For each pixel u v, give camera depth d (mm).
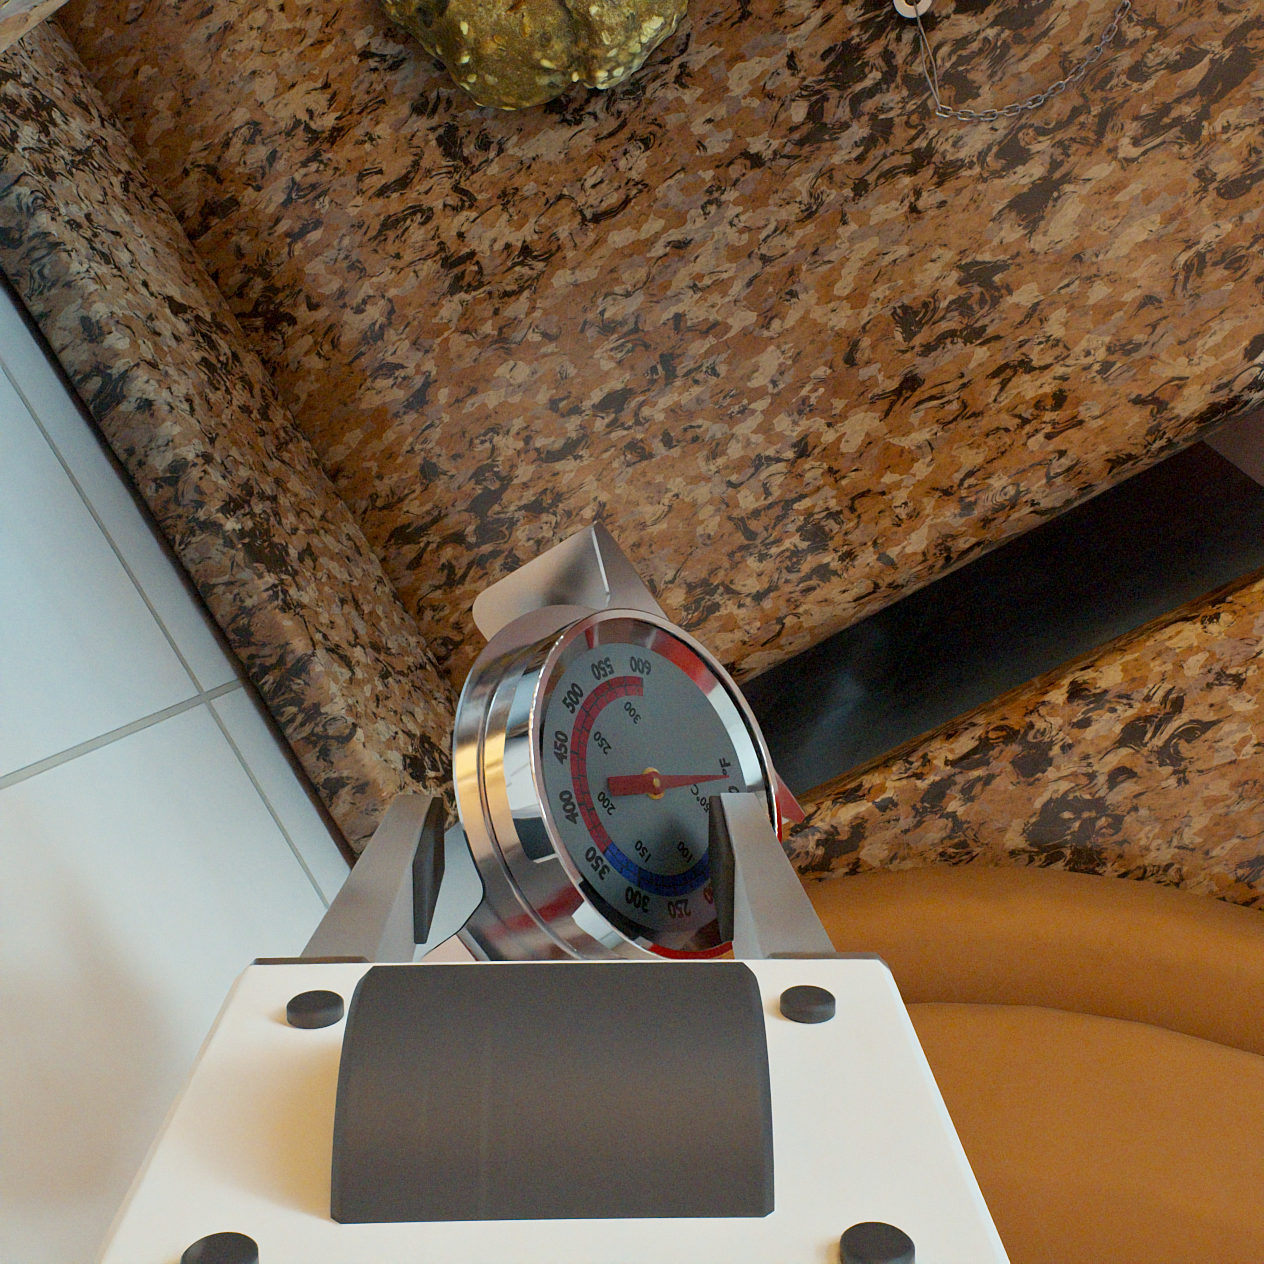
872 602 524
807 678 1028
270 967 191
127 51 543
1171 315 481
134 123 547
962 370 498
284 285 545
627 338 520
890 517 510
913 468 506
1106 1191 408
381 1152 142
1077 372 490
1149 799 487
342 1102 144
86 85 537
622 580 320
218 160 542
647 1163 143
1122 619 651
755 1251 138
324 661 484
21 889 368
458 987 153
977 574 1068
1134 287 482
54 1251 330
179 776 438
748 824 274
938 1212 144
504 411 534
